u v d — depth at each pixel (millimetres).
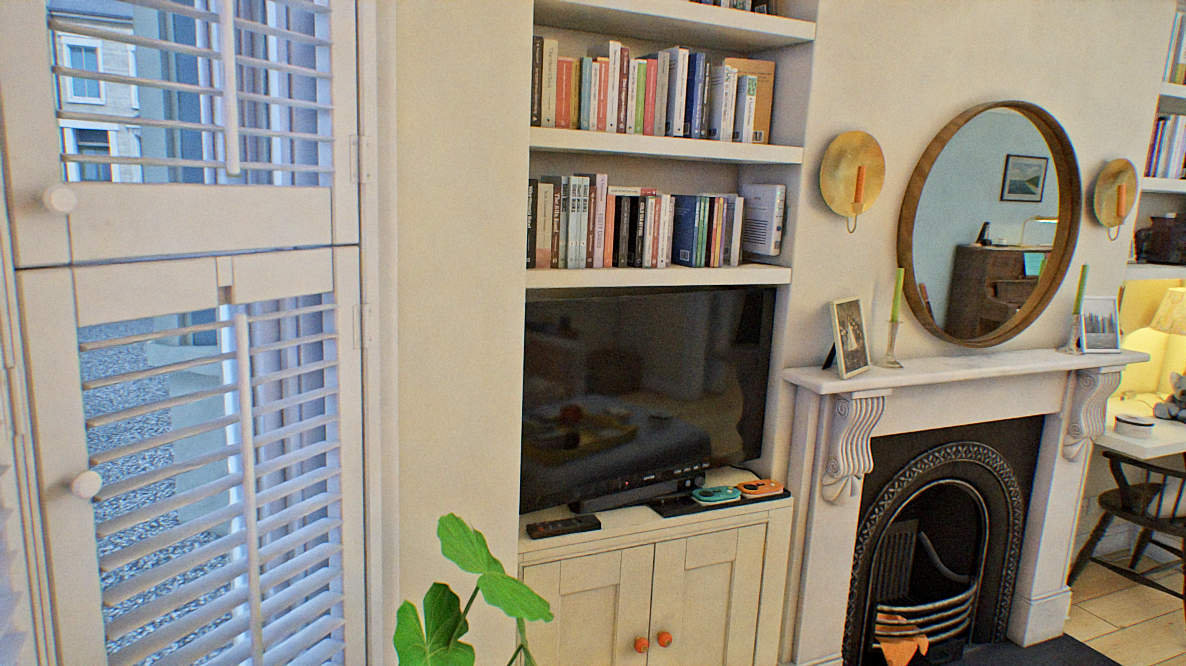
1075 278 2631
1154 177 2814
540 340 1737
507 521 1516
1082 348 2564
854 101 2069
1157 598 3211
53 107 648
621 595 1934
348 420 1017
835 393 2139
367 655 1121
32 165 639
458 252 1254
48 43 638
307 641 1003
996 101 2264
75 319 689
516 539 1559
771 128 2154
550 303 1733
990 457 2573
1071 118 2455
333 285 966
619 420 1917
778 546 2132
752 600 2133
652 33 1991
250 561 874
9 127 621
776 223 2103
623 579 1926
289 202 886
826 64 2005
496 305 1377
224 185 809
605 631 1948
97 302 705
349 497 1039
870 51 2057
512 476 1510
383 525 1153
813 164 2054
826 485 2190
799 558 2246
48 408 676
